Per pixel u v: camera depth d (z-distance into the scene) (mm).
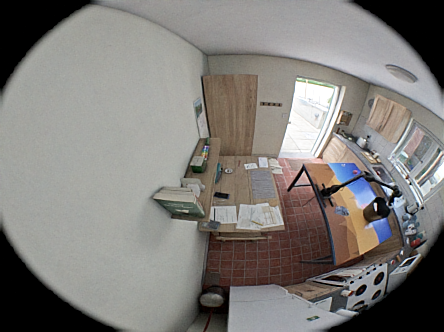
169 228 572
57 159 124
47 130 93
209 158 988
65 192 135
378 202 750
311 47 529
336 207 985
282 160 2766
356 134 1900
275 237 1453
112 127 277
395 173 917
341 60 589
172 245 557
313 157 2788
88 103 178
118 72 228
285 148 3131
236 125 1602
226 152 1980
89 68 130
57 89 81
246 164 1691
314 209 1722
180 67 632
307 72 1339
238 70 1490
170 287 355
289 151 3019
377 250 510
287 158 2810
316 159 2720
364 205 897
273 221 1039
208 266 1158
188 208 505
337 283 328
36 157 74
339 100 1632
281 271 992
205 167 910
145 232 379
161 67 437
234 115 1492
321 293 282
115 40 135
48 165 102
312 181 1320
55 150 118
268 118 2110
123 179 327
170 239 554
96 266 116
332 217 909
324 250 1099
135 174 386
